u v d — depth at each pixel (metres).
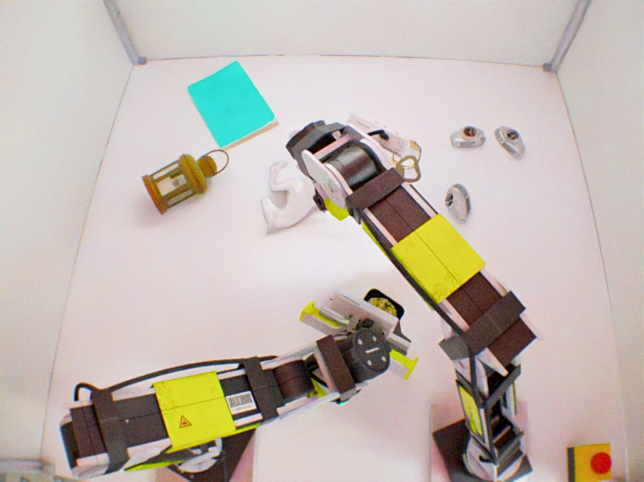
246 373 0.539
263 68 1.204
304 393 0.576
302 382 0.564
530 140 1.089
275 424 0.843
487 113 1.124
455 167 1.061
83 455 0.384
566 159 1.065
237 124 1.106
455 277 0.479
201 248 0.995
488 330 0.450
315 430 0.837
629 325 0.833
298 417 0.848
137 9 1.072
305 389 0.561
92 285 0.966
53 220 0.901
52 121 0.874
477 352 0.441
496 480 0.688
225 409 0.494
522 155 1.071
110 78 1.109
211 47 1.199
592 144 1.002
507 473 0.701
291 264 0.974
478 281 0.480
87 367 0.892
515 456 0.693
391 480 0.795
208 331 0.920
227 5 1.071
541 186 1.035
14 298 0.771
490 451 0.586
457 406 0.830
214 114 1.125
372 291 0.789
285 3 1.064
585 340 0.885
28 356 0.807
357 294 0.944
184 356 0.900
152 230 1.016
